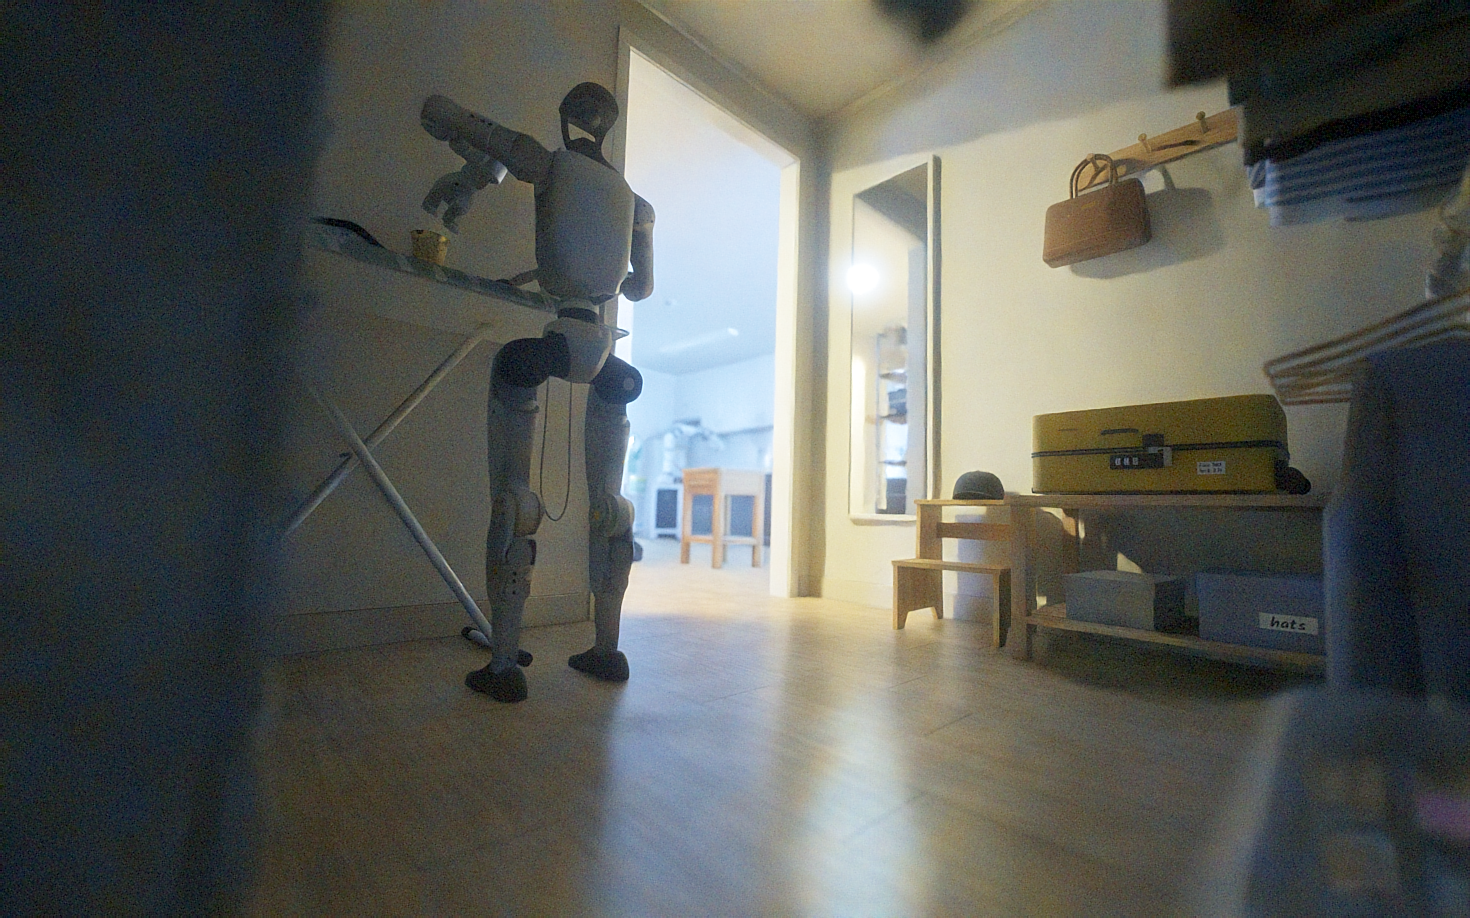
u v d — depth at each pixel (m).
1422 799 0.600
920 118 2.522
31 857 0.200
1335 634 0.839
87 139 0.216
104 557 0.214
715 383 7.867
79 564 0.210
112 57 0.221
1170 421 1.378
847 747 0.948
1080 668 1.516
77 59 0.215
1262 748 0.262
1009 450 2.135
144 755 0.219
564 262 1.234
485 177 1.332
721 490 3.911
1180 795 0.815
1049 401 2.050
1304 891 0.259
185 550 0.229
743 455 7.820
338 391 1.505
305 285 0.266
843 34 2.391
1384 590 0.805
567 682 1.254
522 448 1.211
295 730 0.946
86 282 0.214
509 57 1.858
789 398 2.739
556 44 1.973
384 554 1.561
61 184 0.211
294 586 1.426
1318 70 0.841
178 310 0.231
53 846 0.203
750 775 0.835
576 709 1.087
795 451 2.714
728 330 6.205
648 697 1.170
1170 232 1.832
